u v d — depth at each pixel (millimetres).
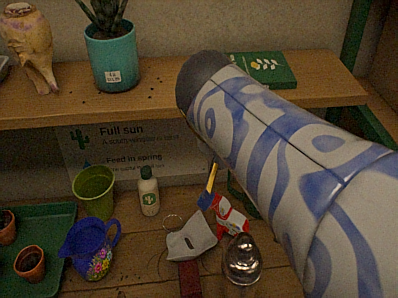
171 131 887
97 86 640
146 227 894
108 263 756
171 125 875
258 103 207
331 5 746
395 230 106
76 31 709
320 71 715
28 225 890
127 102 620
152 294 760
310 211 133
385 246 105
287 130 172
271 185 163
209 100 252
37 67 579
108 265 759
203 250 793
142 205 897
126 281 782
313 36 785
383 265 104
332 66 733
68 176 937
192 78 297
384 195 112
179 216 917
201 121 263
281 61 711
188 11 715
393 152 125
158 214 926
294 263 145
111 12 572
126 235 875
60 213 914
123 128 862
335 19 767
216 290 768
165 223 904
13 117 583
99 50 584
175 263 817
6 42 552
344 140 148
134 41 617
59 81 675
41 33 557
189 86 298
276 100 205
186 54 771
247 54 735
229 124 217
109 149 895
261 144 181
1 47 707
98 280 782
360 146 139
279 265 816
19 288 761
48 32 574
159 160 939
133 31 607
